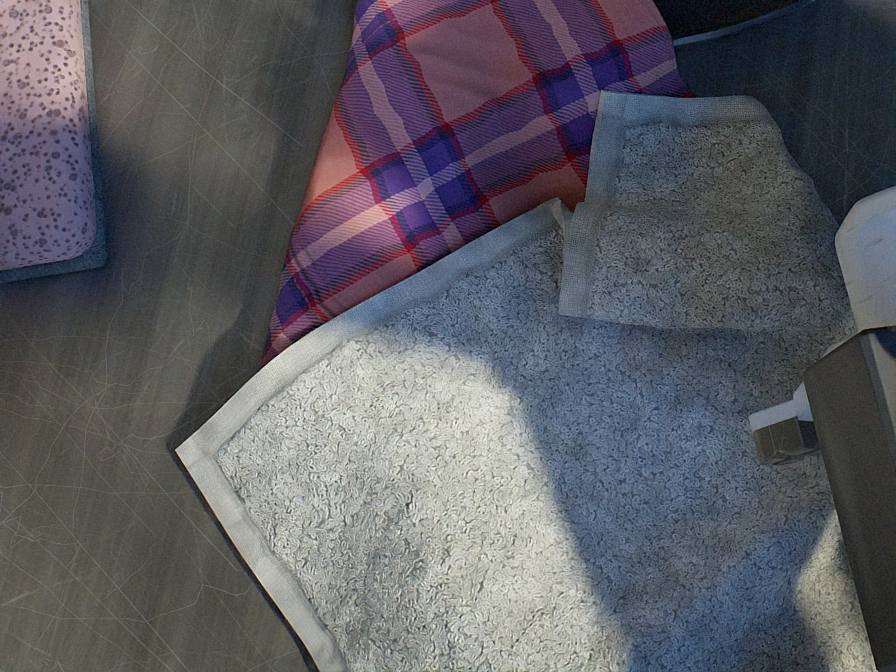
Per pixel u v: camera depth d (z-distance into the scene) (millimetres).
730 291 667
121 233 710
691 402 666
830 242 677
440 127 697
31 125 691
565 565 634
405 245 692
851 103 732
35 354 692
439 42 711
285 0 748
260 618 655
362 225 688
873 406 402
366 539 644
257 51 740
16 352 692
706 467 653
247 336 695
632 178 711
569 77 709
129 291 701
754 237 672
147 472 675
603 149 709
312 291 682
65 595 658
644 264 675
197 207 714
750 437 656
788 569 627
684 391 669
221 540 666
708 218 685
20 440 679
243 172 720
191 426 681
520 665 613
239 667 649
